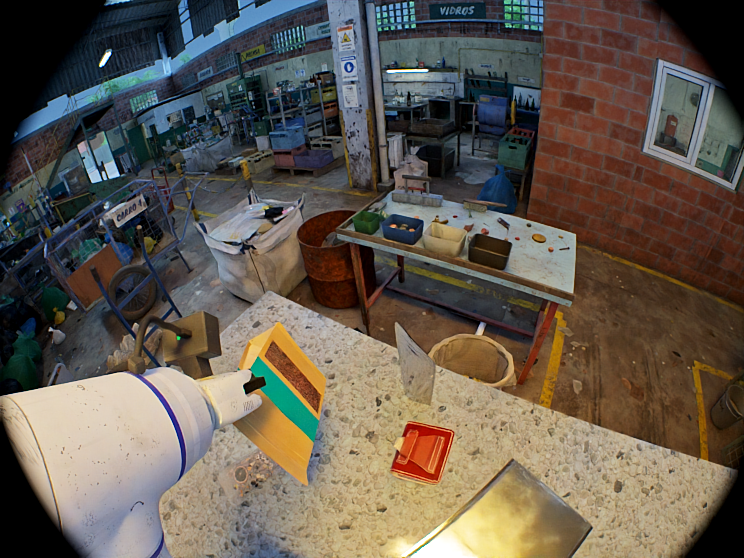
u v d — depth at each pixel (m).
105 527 0.081
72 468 0.075
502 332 2.101
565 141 2.360
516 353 1.951
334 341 0.999
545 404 1.634
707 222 1.805
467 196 3.781
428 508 0.589
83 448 0.088
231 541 0.518
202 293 2.722
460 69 5.915
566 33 1.676
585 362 1.806
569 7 1.492
